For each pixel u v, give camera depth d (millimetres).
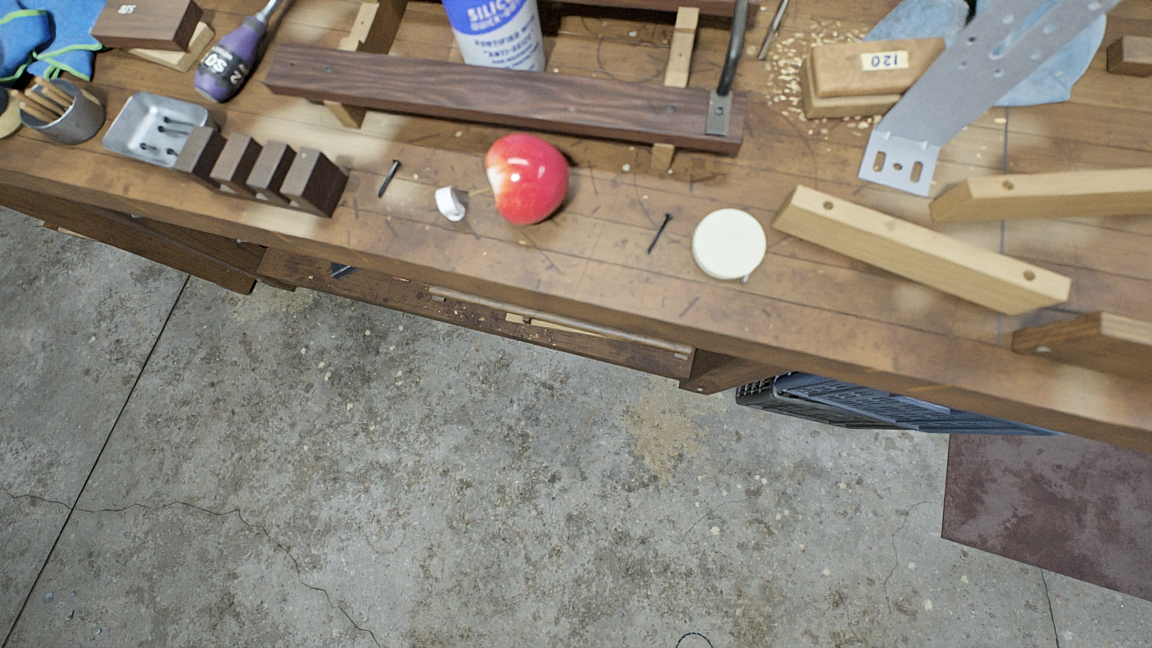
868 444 1130
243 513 1212
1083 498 1059
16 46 461
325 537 1178
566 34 443
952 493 1083
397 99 376
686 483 1140
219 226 455
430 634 1099
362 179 418
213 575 1176
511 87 369
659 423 1184
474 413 1231
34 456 1303
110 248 1471
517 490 1169
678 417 1184
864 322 346
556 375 1240
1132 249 344
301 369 1306
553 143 411
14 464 1302
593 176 399
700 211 382
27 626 1182
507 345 1274
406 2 468
